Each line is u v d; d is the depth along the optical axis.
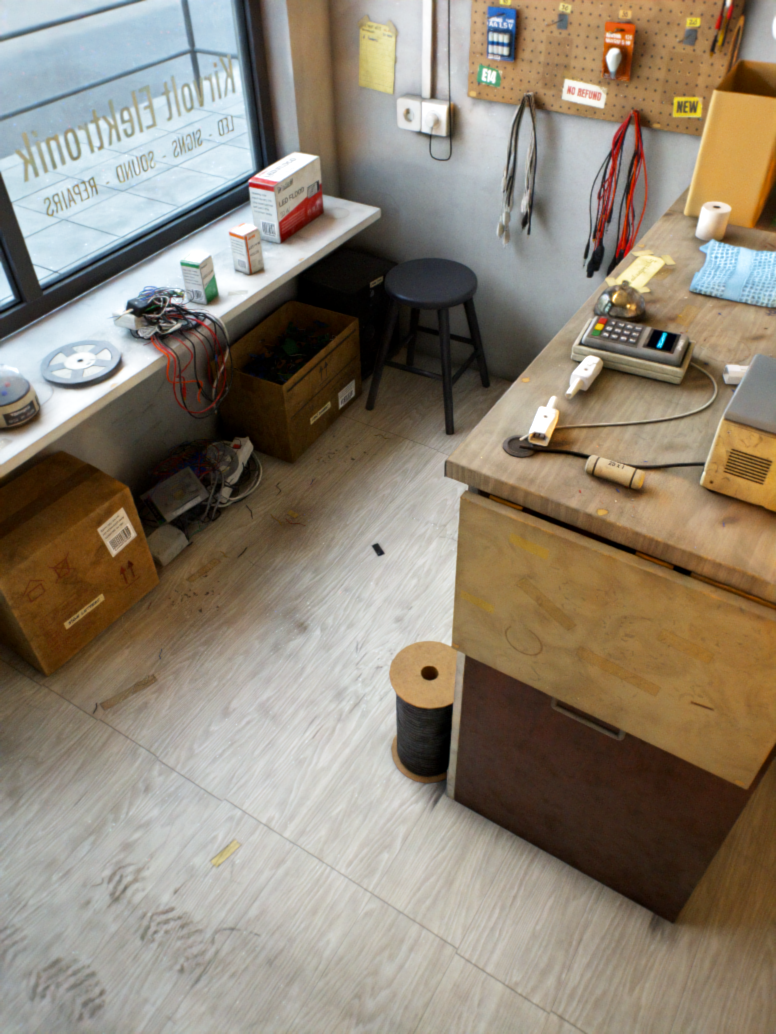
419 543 2.308
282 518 2.394
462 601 1.236
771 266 1.422
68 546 1.881
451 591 2.175
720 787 1.224
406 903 1.591
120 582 2.080
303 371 2.443
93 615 2.044
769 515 1.008
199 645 2.060
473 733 1.527
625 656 1.109
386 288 2.492
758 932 1.540
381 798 1.751
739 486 1.004
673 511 1.016
